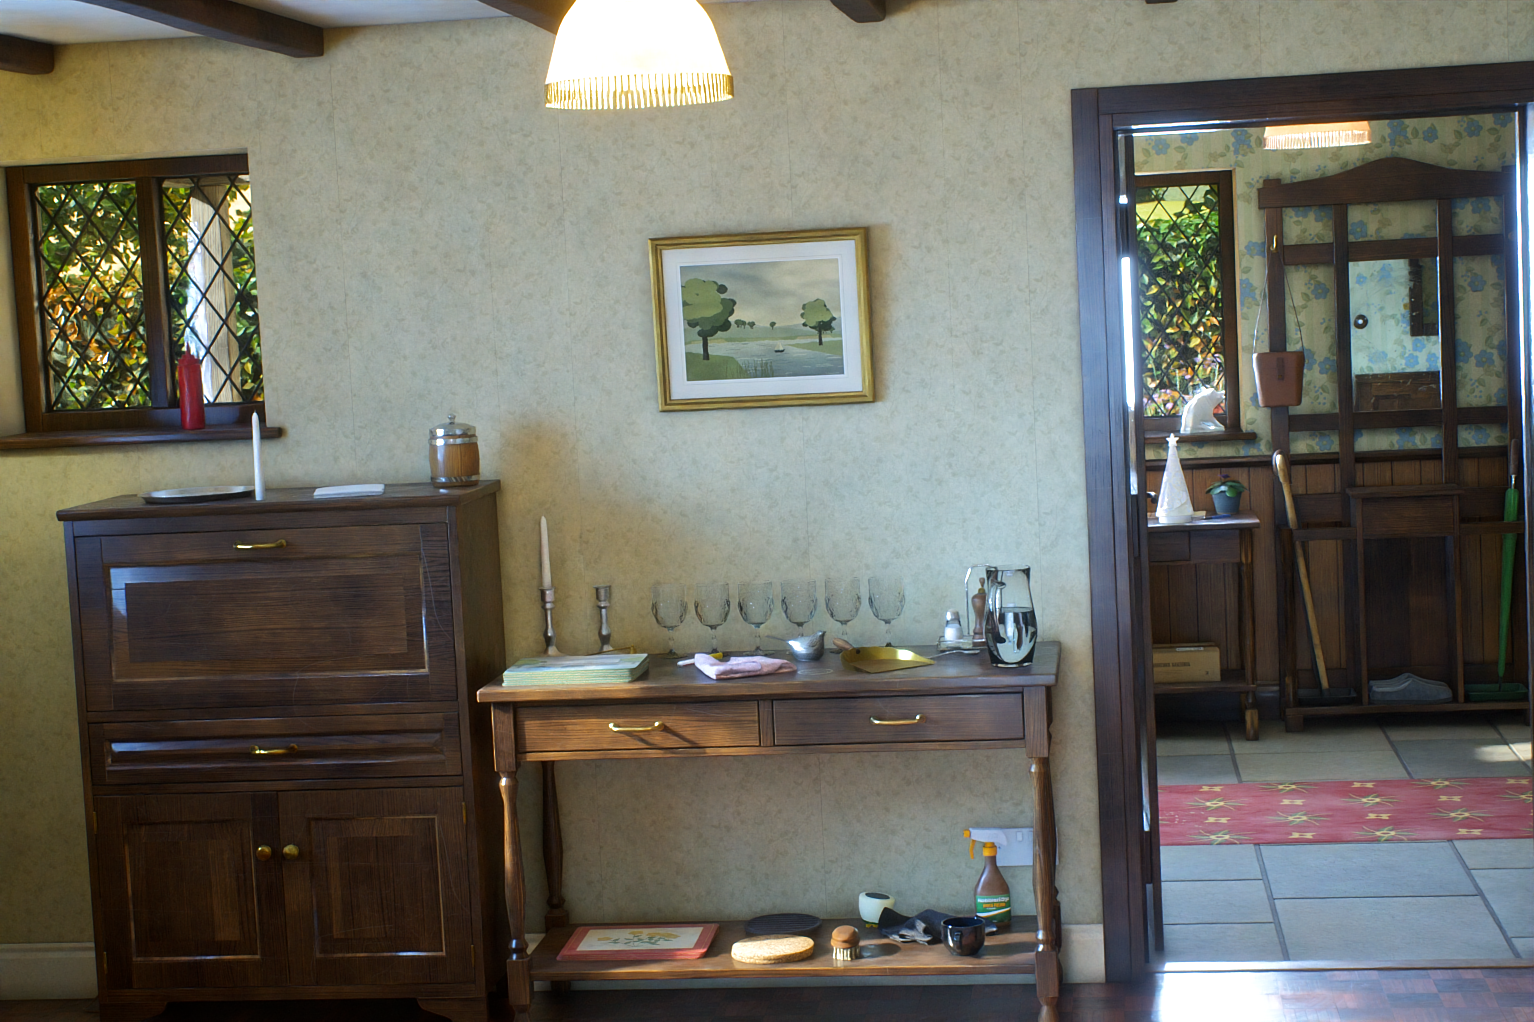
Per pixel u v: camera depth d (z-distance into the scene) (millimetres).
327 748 5854
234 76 6154
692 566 6127
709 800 6175
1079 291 5941
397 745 5833
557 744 5719
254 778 5881
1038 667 5626
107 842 5940
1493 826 7470
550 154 6077
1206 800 8014
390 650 5814
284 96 6144
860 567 6077
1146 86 5879
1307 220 9192
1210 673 9074
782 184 6015
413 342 6161
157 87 6181
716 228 6044
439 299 6143
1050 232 5948
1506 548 9106
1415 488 9025
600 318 6099
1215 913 6666
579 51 4120
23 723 6375
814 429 6059
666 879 6207
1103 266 5930
